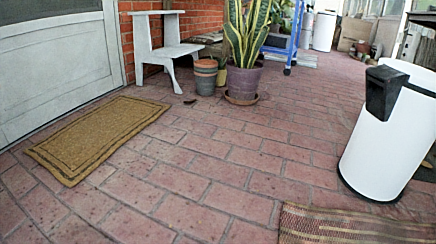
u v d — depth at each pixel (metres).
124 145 0.795
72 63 0.952
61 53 0.875
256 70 1.060
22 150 0.706
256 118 1.032
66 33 0.868
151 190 0.607
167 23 1.435
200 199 0.591
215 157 0.762
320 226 0.495
